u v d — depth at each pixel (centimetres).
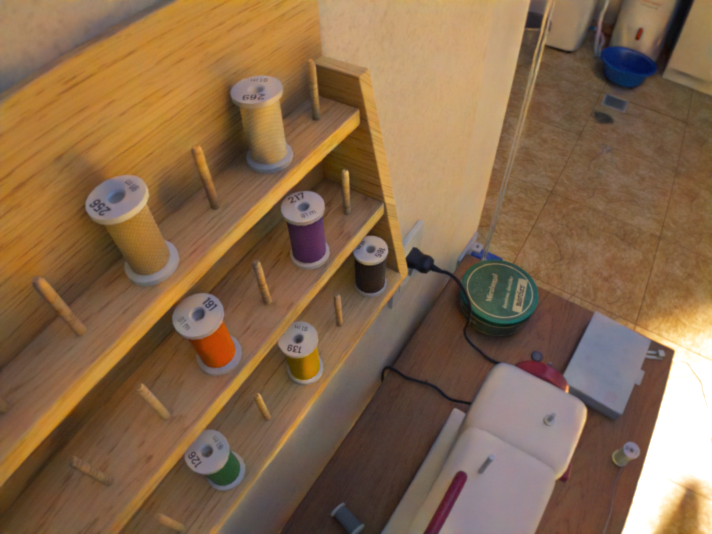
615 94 269.9
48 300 18.2
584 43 310.5
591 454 73.9
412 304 87.5
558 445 46.6
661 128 248.8
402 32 40.0
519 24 70.9
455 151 69.4
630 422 76.7
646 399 79.0
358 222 34.3
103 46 17.5
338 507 68.5
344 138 33.0
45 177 17.9
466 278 90.3
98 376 20.2
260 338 28.7
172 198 24.6
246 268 32.1
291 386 34.7
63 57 16.7
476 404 50.6
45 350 20.0
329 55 32.5
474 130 73.7
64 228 19.6
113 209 18.8
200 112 23.7
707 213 207.6
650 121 252.8
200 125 24.1
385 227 37.5
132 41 18.5
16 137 16.1
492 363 85.1
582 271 189.4
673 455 141.6
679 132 246.5
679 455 141.4
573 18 280.6
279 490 66.6
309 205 29.1
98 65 17.7
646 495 134.7
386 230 37.7
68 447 24.6
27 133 16.4
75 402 19.5
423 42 44.4
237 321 29.5
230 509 29.7
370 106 30.3
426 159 59.7
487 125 79.6
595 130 247.6
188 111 23.0
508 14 63.9
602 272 188.7
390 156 49.5
